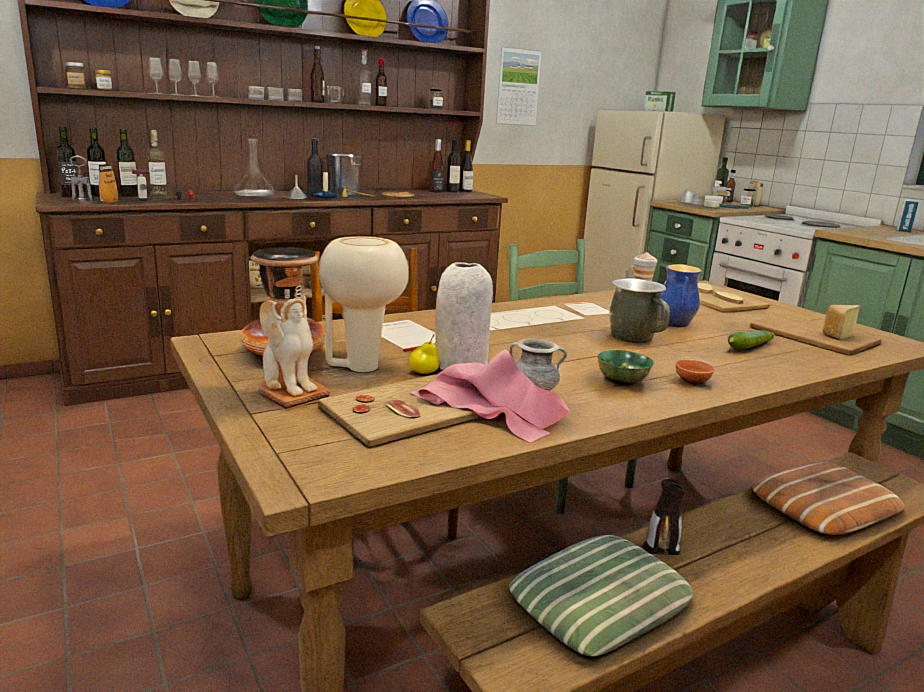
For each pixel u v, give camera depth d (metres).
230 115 3.453
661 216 4.114
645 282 1.941
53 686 1.616
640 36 4.625
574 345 1.844
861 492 1.665
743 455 2.945
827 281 3.268
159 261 3.080
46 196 3.033
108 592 1.932
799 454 2.982
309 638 1.217
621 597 1.254
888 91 3.507
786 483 1.692
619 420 1.393
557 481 2.653
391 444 1.242
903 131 3.460
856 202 3.704
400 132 3.936
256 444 1.216
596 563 1.344
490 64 4.128
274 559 2.110
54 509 2.304
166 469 2.591
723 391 1.576
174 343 1.700
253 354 1.653
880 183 3.586
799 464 2.892
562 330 1.971
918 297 2.931
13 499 2.349
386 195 3.669
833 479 1.722
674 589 1.292
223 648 1.756
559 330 1.969
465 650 1.188
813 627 1.941
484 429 1.321
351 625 1.857
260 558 2.111
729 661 1.801
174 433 2.874
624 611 1.223
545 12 4.209
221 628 1.822
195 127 3.390
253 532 2.238
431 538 2.256
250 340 1.571
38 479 2.478
